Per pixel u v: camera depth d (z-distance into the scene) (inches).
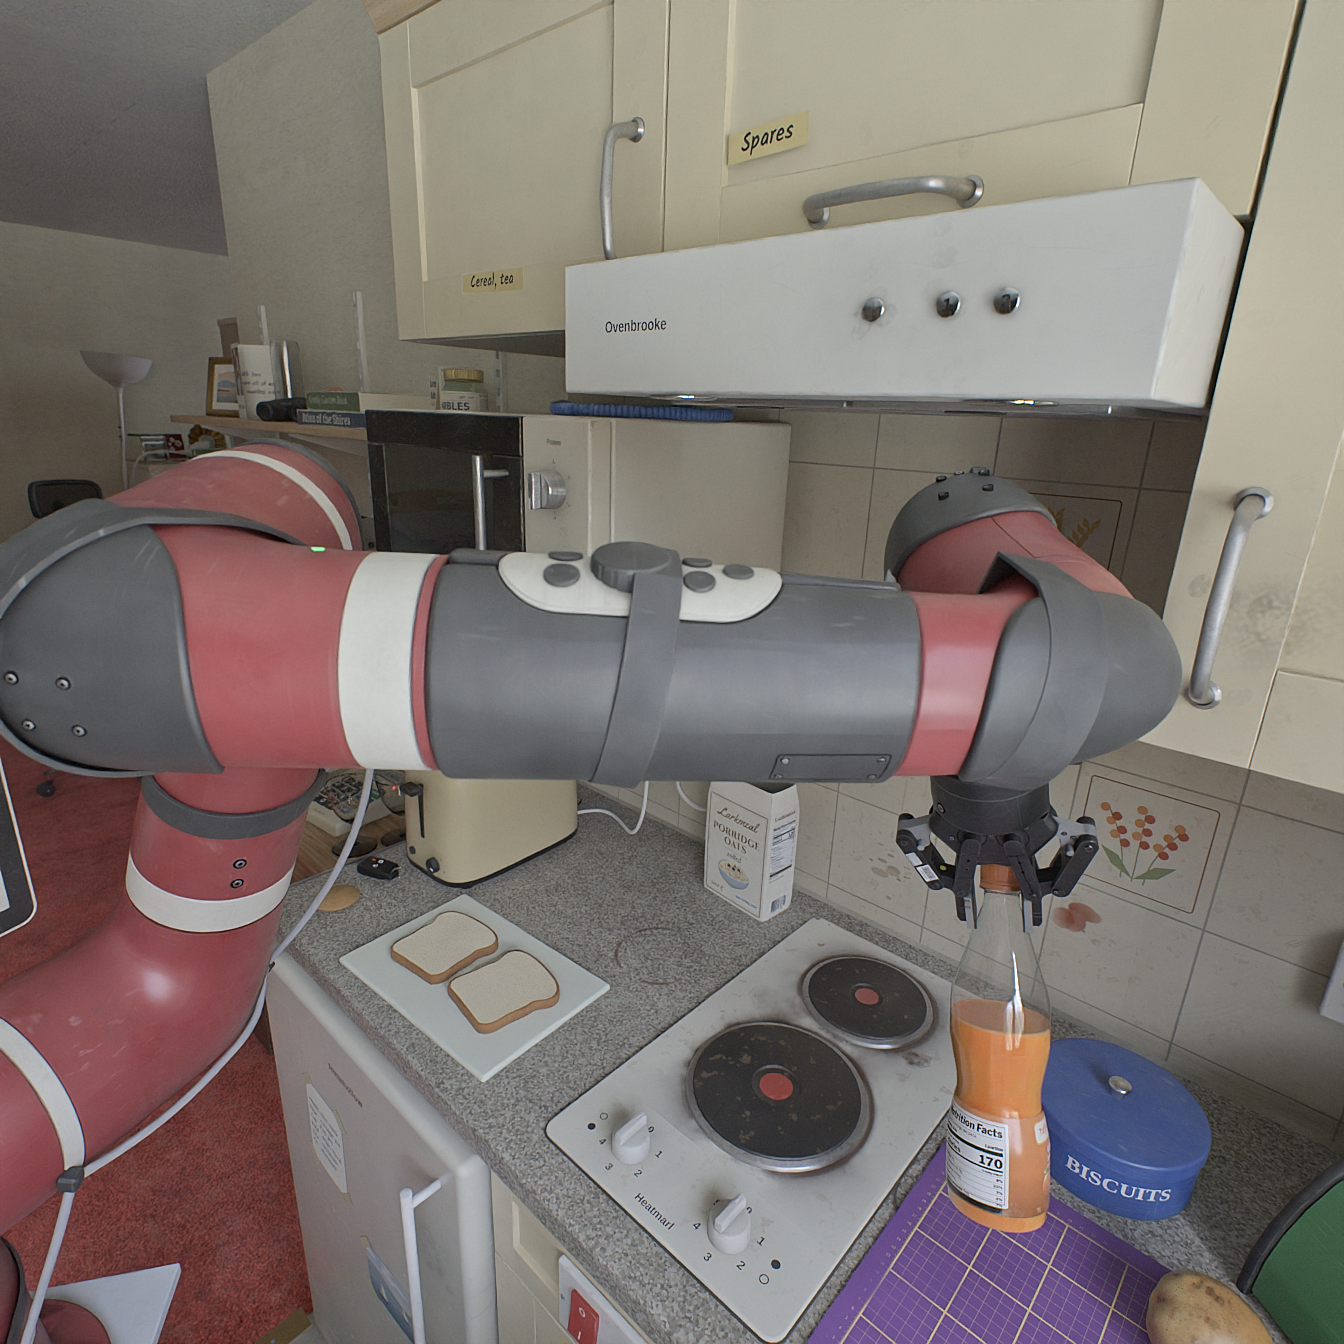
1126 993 36.53
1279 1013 32.51
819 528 42.38
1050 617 12.08
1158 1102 30.64
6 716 11.22
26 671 10.79
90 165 112.53
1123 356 16.66
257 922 22.56
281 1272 59.23
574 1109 32.34
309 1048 42.20
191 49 73.89
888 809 43.12
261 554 11.70
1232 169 18.65
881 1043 36.14
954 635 11.85
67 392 165.01
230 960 22.53
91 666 10.72
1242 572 20.14
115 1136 20.68
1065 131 20.74
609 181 29.32
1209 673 19.74
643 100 29.48
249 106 75.02
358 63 62.00
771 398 26.52
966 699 11.86
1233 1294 23.90
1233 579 18.94
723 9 26.54
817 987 39.36
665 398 26.80
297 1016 42.46
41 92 85.84
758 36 26.24
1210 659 19.59
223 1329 55.47
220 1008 22.81
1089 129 20.38
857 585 12.46
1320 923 30.91
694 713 11.37
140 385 173.97
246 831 20.29
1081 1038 33.80
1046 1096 30.78
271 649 10.94
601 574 11.64
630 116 30.03
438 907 44.90
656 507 34.86
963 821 20.55
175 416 81.80
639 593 11.33
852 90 24.54
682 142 28.71
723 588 11.73
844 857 45.80
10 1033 19.14
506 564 11.80
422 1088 34.34
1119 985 36.67
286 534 13.51
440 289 40.23
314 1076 42.64
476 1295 34.63
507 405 58.39
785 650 11.41
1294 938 31.60
